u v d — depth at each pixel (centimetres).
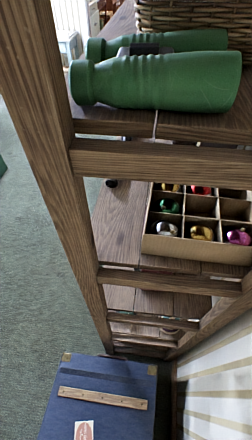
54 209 31.2
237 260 47.3
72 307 160.8
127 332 105.1
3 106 340.4
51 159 24.3
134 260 49.6
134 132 24.5
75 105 25.7
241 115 24.7
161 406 127.8
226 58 20.4
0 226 203.6
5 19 15.2
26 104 19.8
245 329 58.3
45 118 20.6
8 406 127.2
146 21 29.0
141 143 24.4
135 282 49.3
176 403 120.9
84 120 24.0
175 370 130.6
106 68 21.7
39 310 159.3
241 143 24.1
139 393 97.7
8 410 126.1
